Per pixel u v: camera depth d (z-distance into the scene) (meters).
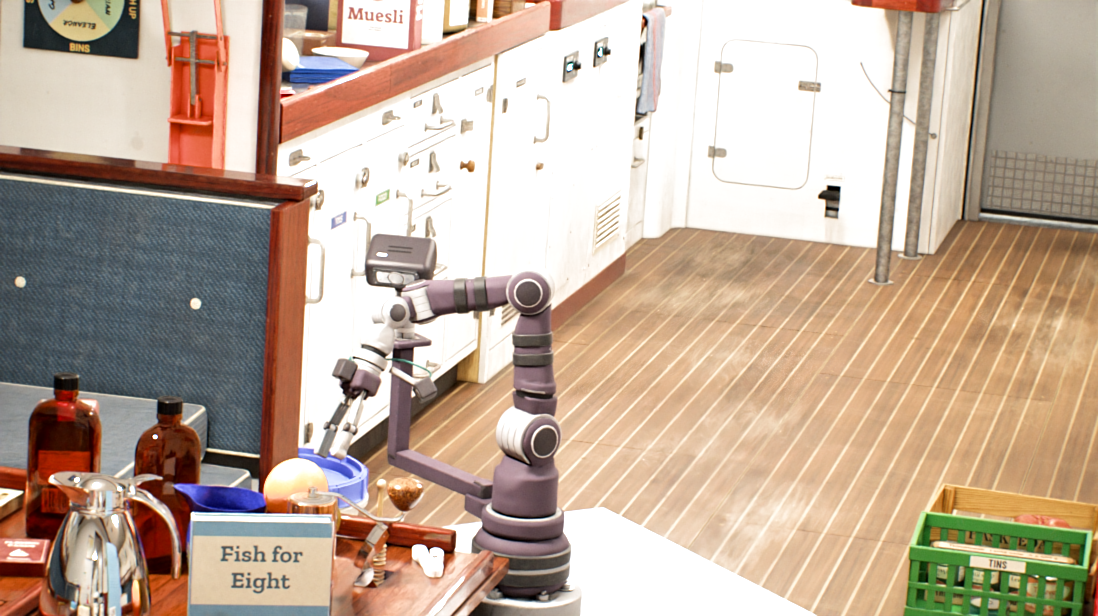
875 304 8.898
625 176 8.975
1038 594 5.786
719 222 9.914
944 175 9.795
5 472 3.826
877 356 8.206
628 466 6.900
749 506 6.633
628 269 9.176
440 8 7.068
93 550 3.227
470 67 7.179
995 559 5.788
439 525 6.330
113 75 5.802
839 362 8.103
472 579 3.520
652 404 7.501
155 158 5.814
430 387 3.712
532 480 3.725
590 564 4.062
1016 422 7.563
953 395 7.809
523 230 7.821
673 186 9.859
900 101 9.075
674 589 3.975
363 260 6.489
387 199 6.614
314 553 3.045
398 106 6.615
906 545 6.410
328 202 6.192
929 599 5.838
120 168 5.052
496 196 7.497
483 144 7.387
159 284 5.044
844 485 6.859
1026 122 10.399
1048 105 10.367
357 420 3.664
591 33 8.295
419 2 6.717
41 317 5.103
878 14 9.636
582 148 8.353
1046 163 10.408
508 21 7.409
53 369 5.105
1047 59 10.336
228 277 5.012
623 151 8.904
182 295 5.036
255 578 3.041
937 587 5.828
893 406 7.646
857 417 7.506
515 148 7.632
